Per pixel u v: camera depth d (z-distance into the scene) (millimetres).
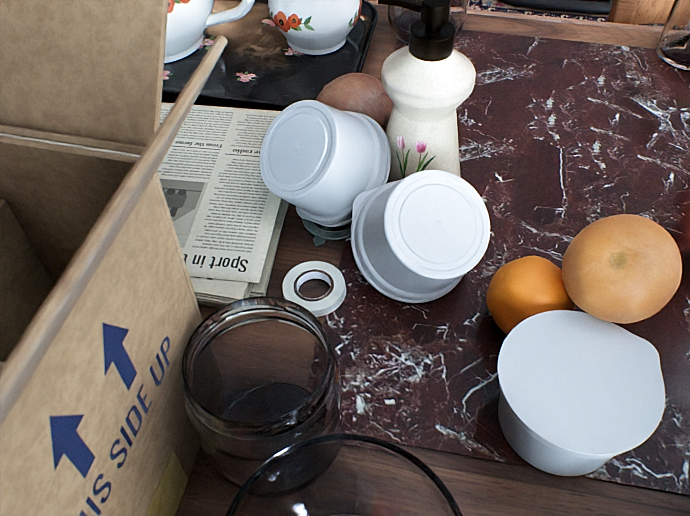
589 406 367
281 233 531
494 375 443
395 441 413
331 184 467
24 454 225
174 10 630
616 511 386
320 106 473
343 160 464
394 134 493
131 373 295
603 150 593
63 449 248
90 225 325
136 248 280
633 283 373
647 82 660
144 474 331
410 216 432
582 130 611
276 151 491
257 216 514
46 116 292
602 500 390
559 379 378
